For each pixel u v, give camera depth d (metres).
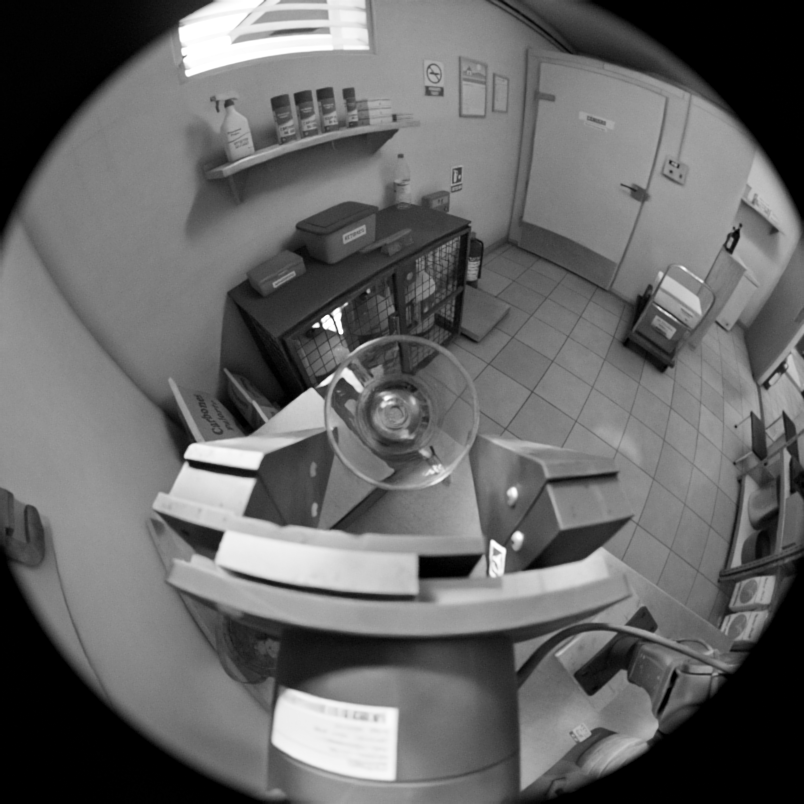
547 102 1.391
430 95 1.062
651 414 1.553
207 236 0.850
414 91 0.993
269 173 0.873
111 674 0.086
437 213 1.357
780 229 0.820
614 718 0.195
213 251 0.907
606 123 1.214
